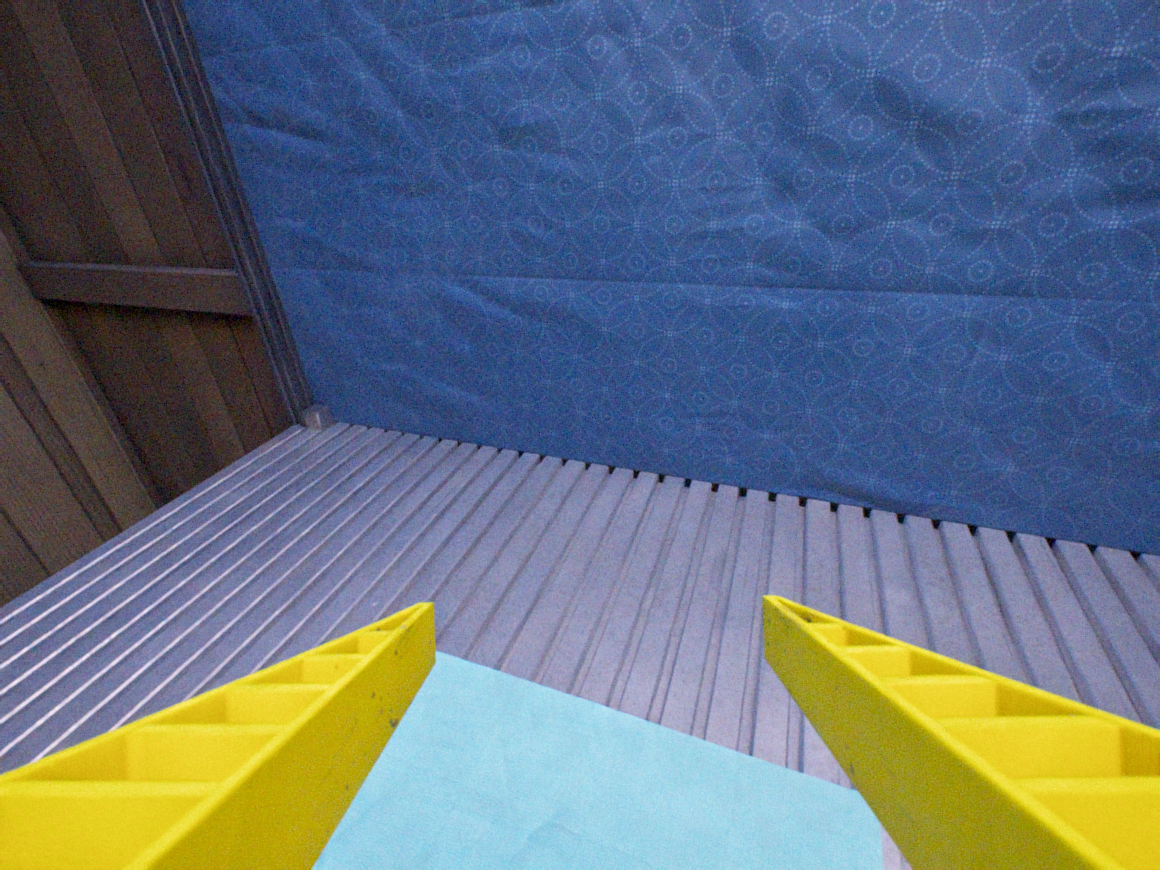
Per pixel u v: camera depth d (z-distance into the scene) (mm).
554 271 570
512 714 395
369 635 122
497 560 554
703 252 506
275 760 74
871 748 89
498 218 564
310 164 616
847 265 467
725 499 597
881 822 86
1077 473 480
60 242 1051
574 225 538
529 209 547
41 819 66
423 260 623
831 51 403
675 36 433
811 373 523
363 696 102
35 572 1198
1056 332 436
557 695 406
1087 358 437
